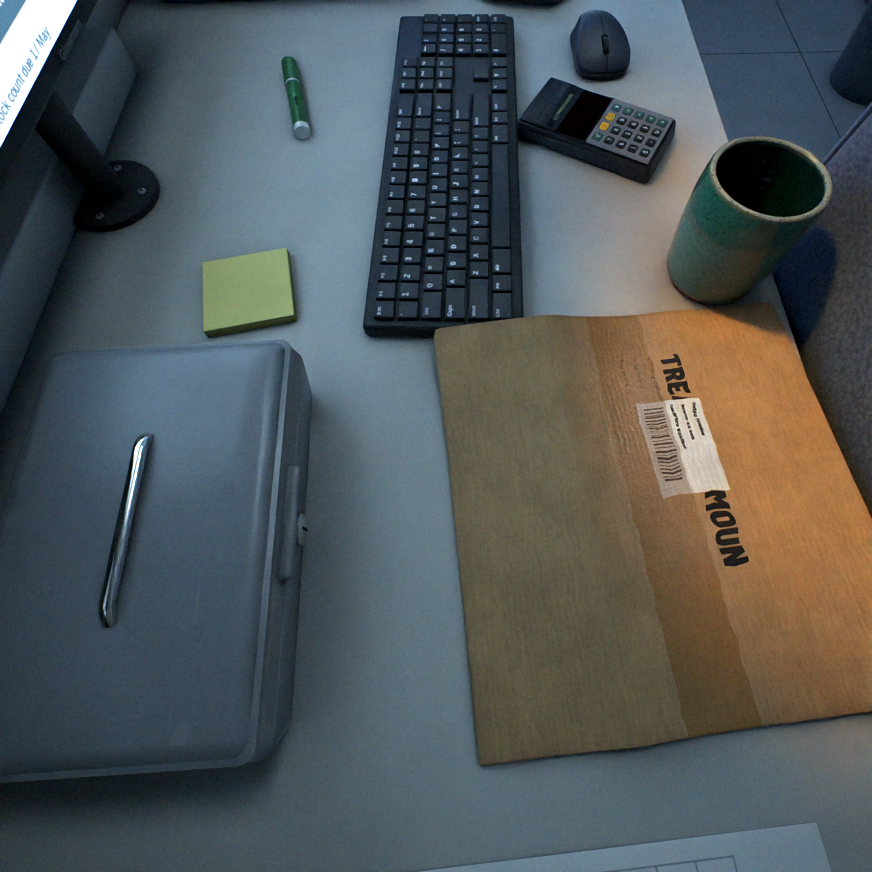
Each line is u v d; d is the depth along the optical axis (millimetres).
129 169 541
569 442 402
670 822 310
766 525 380
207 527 308
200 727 265
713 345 447
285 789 320
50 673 276
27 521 311
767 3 1917
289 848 307
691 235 419
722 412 419
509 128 548
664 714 328
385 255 471
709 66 1766
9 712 268
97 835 311
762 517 383
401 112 554
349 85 608
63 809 317
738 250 394
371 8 673
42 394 349
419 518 390
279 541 319
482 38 607
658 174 540
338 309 473
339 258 498
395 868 303
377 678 345
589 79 607
